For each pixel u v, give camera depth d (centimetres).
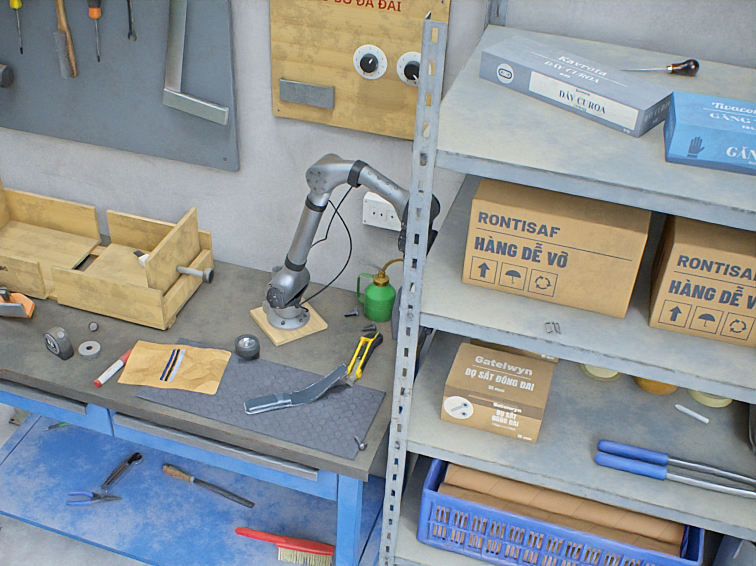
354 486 196.9
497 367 182.7
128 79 215.4
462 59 188.6
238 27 201.4
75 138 232.6
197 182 233.3
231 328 221.8
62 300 225.0
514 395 176.6
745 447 180.5
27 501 262.8
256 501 265.0
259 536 246.7
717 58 170.4
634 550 185.6
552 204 153.2
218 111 208.0
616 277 153.7
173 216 243.4
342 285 238.5
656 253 168.1
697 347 153.1
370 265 219.5
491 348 202.2
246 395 203.4
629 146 140.5
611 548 187.6
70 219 244.4
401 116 200.3
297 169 220.3
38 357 212.3
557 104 150.1
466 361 184.0
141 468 273.7
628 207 153.1
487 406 178.5
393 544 203.6
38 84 225.5
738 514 167.2
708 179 133.3
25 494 264.8
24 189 256.0
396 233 222.3
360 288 237.0
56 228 248.4
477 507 193.7
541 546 195.7
